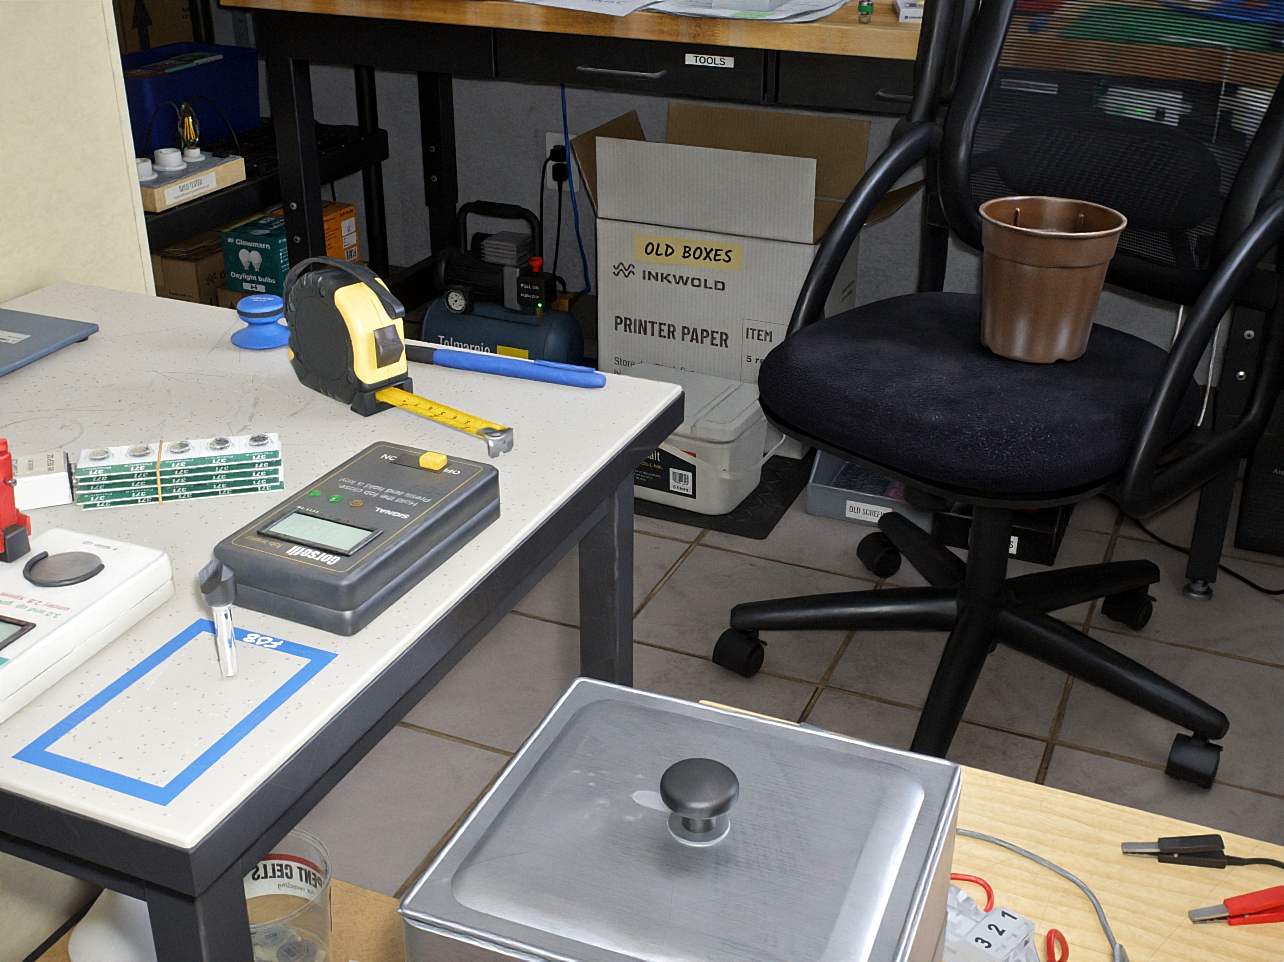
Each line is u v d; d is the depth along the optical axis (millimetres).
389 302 743
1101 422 1545
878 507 2356
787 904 520
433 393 800
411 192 3180
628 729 613
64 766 501
